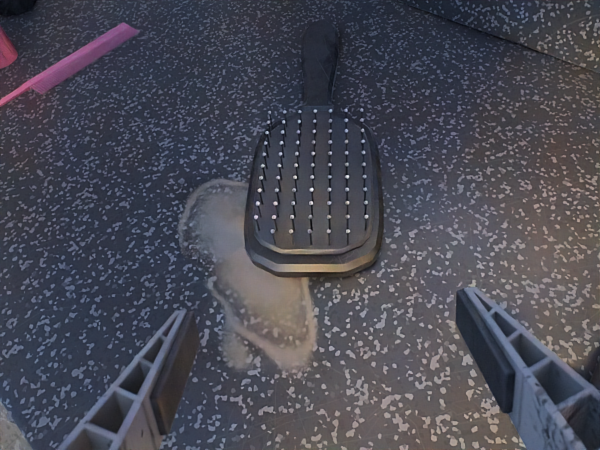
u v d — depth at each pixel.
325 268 0.251
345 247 0.253
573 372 0.085
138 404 0.089
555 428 0.075
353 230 0.259
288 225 0.264
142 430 0.089
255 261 0.259
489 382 0.099
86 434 0.085
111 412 0.093
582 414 0.081
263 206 0.274
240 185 0.306
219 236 0.282
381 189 0.282
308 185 0.281
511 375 0.090
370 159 0.291
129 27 0.429
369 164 0.287
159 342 0.111
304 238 0.258
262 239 0.260
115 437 0.081
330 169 0.275
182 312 0.121
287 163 0.293
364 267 0.256
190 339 0.117
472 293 0.116
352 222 0.262
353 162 0.289
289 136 0.308
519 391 0.089
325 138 0.304
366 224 0.253
